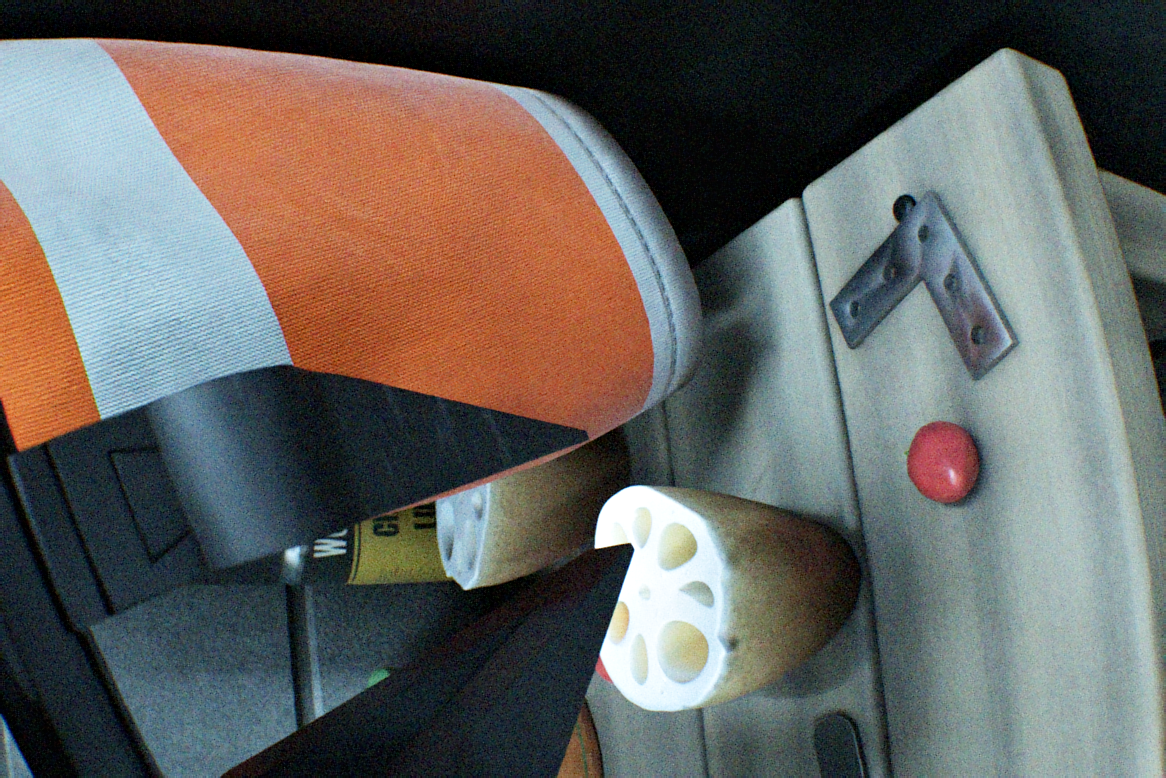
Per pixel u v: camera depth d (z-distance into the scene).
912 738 0.288
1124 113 0.387
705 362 0.409
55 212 0.204
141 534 0.091
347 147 0.264
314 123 0.263
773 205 0.465
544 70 0.335
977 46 0.335
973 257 0.277
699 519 0.271
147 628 0.516
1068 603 0.239
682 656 0.291
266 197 0.243
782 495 0.359
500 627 0.147
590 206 0.303
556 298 0.286
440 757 0.110
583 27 0.312
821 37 0.328
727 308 0.395
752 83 0.356
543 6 0.299
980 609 0.268
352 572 0.494
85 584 0.086
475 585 0.434
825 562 0.292
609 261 0.301
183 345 0.214
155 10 0.267
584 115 0.324
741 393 0.385
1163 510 0.230
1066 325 0.245
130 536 0.090
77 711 0.082
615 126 0.379
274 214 0.241
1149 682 0.211
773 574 0.270
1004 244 0.266
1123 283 0.252
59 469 0.086
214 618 0.537
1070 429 0.243
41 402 0.199
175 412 0.094
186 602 0.532
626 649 0.303
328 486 0.103
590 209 0.302
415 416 0.125
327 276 0.240
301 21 0.288
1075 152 0.261
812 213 0.348
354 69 0.288
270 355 0.227
